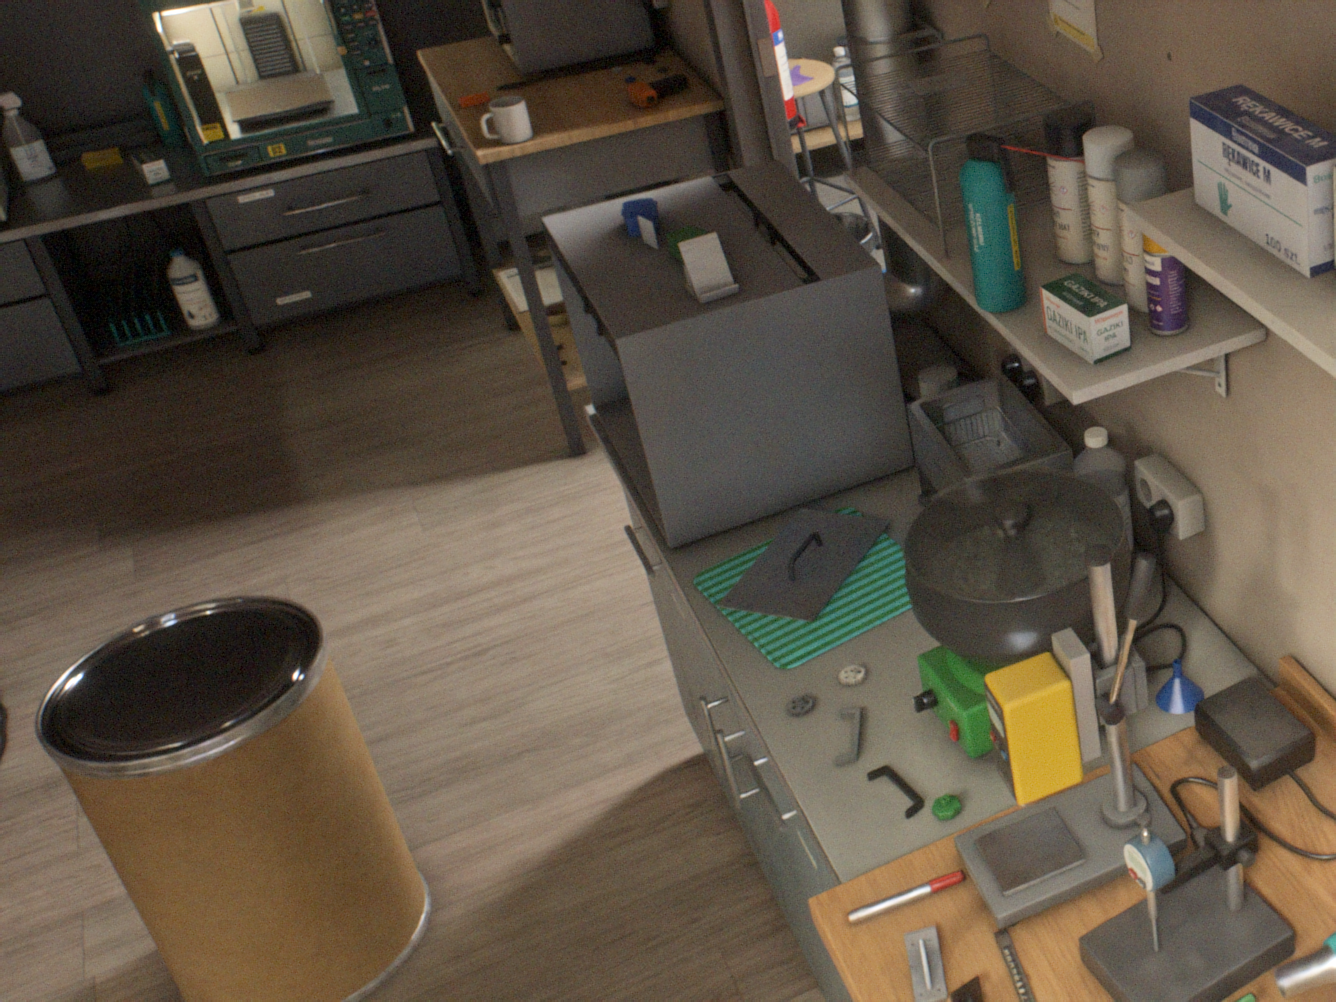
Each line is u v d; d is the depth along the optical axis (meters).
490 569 4.140
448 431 4.695
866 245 4.979
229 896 2.821
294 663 2.851
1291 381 2.106
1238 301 1.658
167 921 2.843
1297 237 1.662
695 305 2.625
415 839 3.375
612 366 3.100
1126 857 1.860
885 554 2.713
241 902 2.835
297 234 5.034
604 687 3.752
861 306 2.741
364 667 3.835
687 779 3.497
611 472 4.494
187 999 2.987
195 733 2.708
